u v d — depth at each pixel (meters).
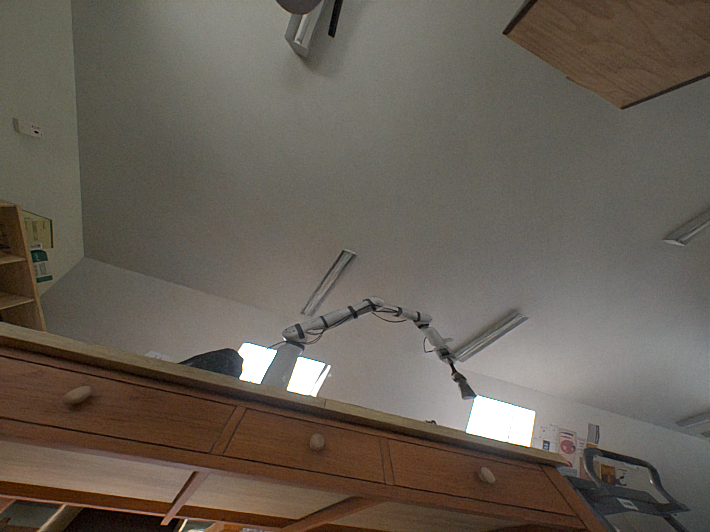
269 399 0.473
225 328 2.294
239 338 2.305
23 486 0.564
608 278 2.090
